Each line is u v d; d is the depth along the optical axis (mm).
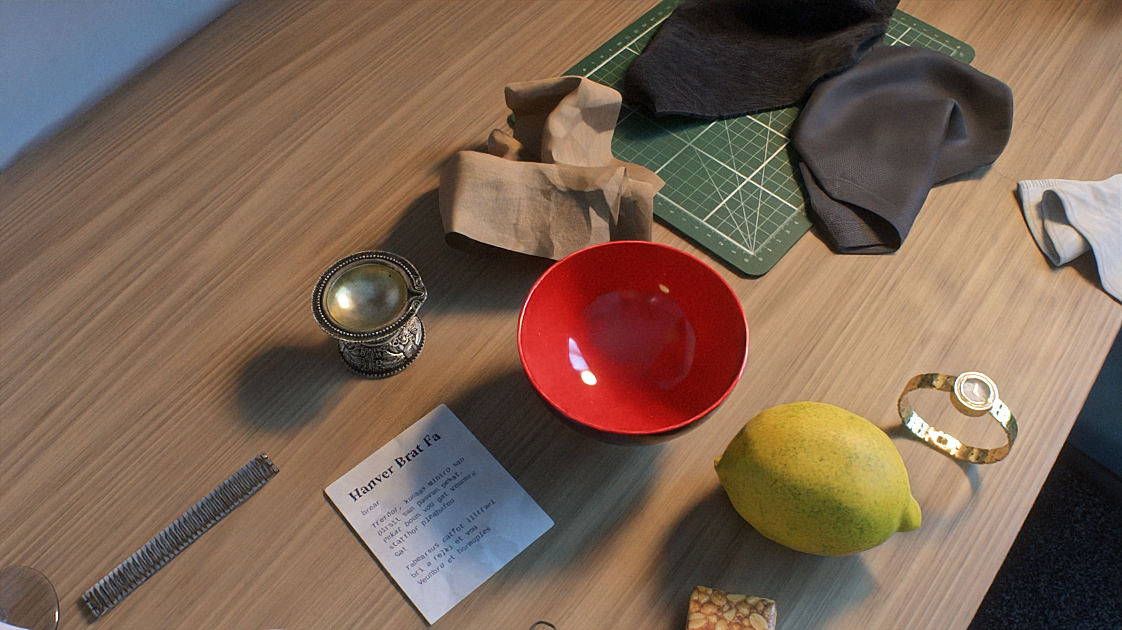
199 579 482
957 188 624
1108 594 1201
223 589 479
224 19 743
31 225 624
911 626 461
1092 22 725
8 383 552
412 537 492
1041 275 582
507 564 485
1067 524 1257
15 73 652
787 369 547
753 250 592
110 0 687
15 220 627
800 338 559
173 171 648
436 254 600
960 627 460
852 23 672
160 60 717
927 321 564
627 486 508
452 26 728
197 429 532
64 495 509
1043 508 1270
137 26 721
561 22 727
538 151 642
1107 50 705
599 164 628
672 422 501
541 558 486
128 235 616
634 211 571
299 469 517
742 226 603
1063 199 591
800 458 440
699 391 510
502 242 552
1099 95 676
